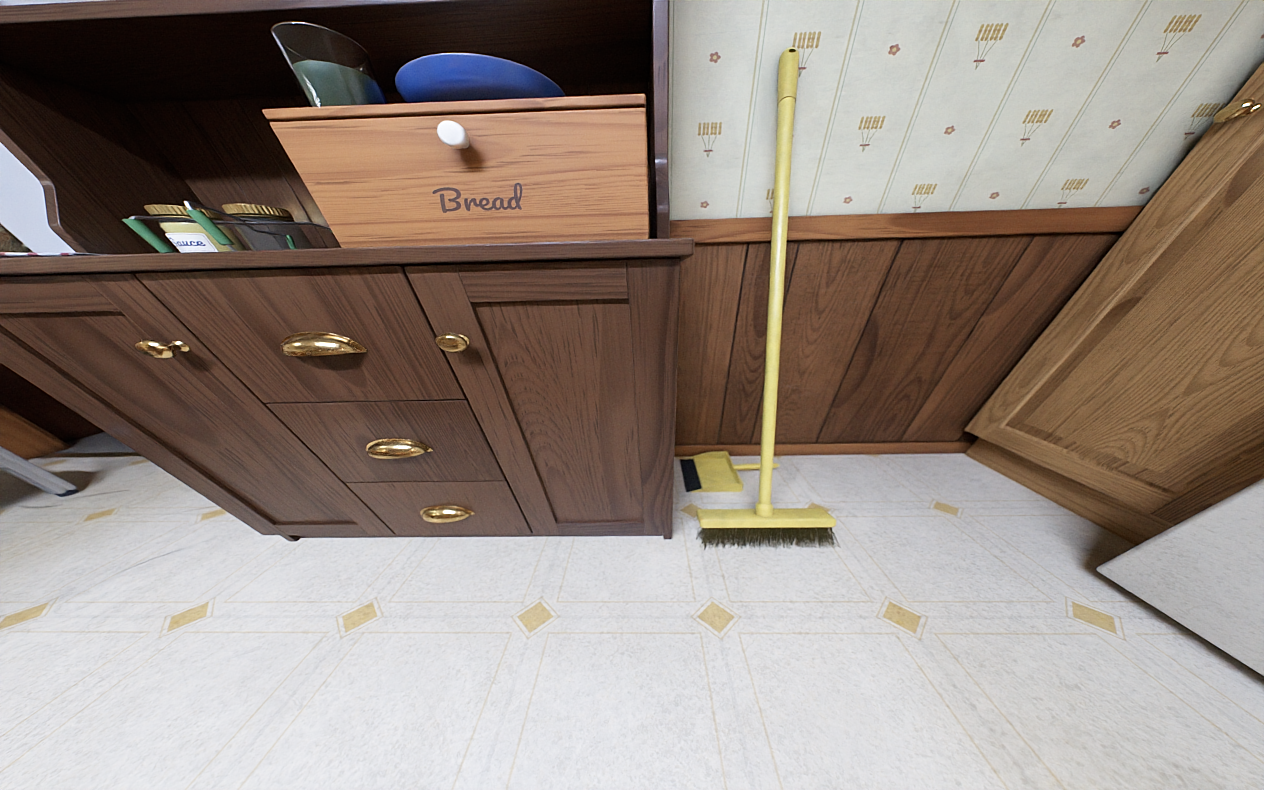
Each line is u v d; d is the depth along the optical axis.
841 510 0.821
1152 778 0.374
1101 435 0.691
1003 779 0.376
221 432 0.519
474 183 0.382
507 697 0.463
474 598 0.613
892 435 1.033
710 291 0.746
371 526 0.683
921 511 0.811
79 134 0.488
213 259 0.334
